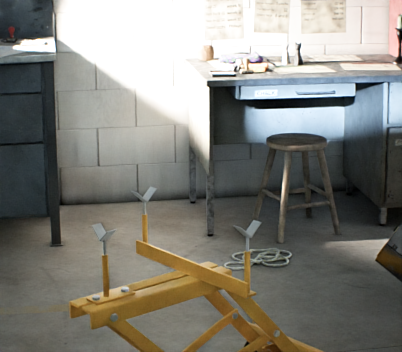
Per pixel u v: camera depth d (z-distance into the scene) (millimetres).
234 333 3754
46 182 4670
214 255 4605
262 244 4747
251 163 5498
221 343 3668
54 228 4725
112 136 5345
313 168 5559
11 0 5059
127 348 3630
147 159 5405
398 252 3672
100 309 2745
